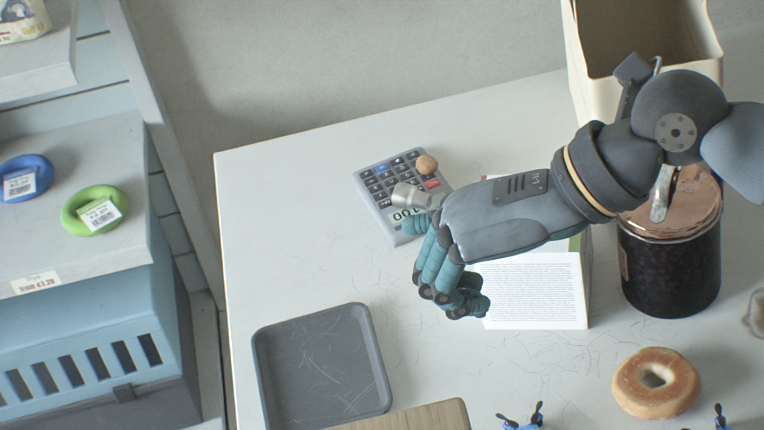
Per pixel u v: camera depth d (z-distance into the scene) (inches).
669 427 53.05
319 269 63.05
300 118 91.97
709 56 58.93
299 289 62.34
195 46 86.86
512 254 35.67
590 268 59.13
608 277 59.36
